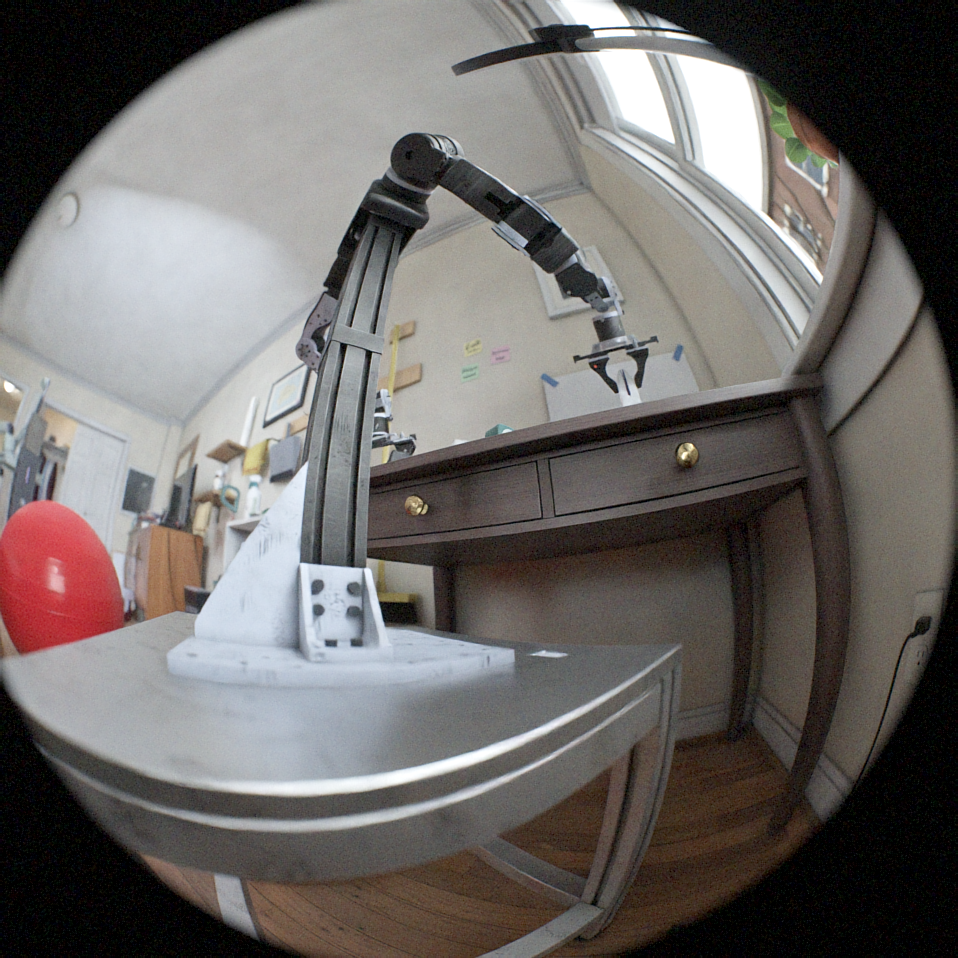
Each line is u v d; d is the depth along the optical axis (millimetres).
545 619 870
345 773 67
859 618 161
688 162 394
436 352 1357
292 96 567
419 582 1091
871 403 146
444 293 1465
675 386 841
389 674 184
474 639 374
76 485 1899
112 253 896
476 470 504
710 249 453
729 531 634
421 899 165
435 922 109
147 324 1758
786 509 461
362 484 298
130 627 154
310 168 1086
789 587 433
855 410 188
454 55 492
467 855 294
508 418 1107
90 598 422
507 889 188
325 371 306
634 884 124
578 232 1203
